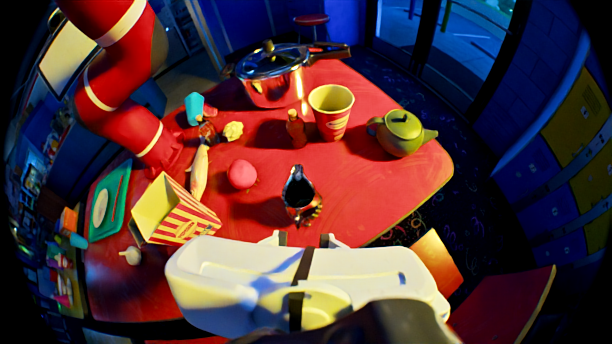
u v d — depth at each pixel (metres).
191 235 0.271
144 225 0.203
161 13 2.065
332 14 1.672
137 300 0.233
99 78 0.135
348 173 0.371
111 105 0.193
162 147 0.416
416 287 0.086
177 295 0.069
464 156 1.136
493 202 0.902
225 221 0.344
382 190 0.343
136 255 0.278
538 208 0.480
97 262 0.272
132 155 0.508
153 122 0.376
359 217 0.322
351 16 1.771
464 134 1.241
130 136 0.310
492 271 0.658
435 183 0.333
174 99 2.079
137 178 0.439
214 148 0.450
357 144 0.405
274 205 0.352
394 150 0.345
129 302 0.224
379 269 0.111
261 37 2.621
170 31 2.264
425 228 0.933
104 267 0.268
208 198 0.375
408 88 1.591
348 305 0.080
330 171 0.378
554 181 0.338
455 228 0.889
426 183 0.337
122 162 0.502
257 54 0.454
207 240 0.128
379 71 1.774
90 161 1.314
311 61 0.442
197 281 0.071
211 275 0.092
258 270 0.105
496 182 0.854
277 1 2.158
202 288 0.068
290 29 2.713
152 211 0.229
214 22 1.983
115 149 1.591
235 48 2.558
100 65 0.126
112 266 0.275
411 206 0.318
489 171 1.030
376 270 0.111
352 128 0.430
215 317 0.070
